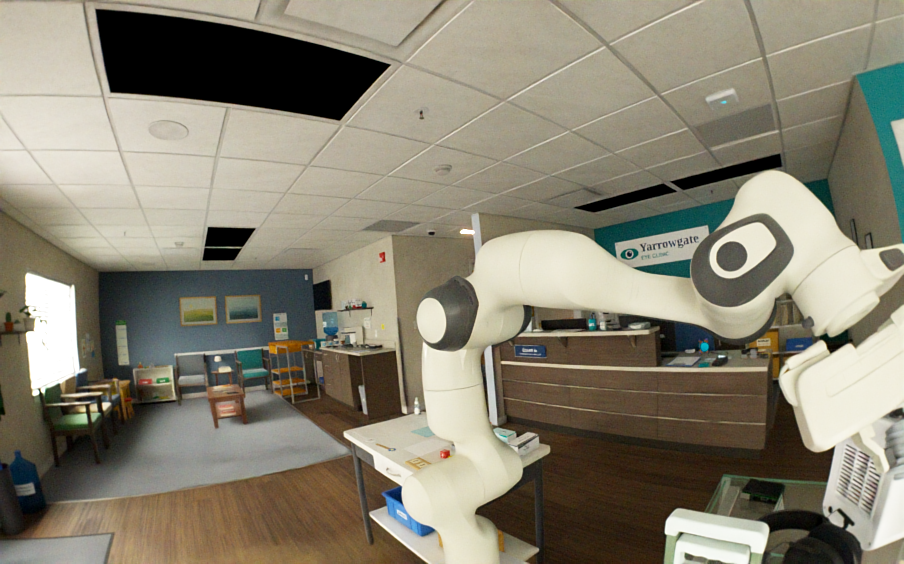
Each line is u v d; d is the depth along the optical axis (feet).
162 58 3.362
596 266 1.481
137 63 3.272
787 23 3.080
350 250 19.251
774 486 1.658
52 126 3.681
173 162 6.180
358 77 4.763
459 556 1.872
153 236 11.281
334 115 5.736
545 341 11.787
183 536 5.526
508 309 1.883
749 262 0.912
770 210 0.941
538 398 11.982
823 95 4.576
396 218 13.376
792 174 9.637
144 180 6.633
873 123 3.565
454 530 1.831
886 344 0.598
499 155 8.227
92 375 13.530
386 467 5.243
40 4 1.754
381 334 17.134
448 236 17.907
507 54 4.503
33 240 7.765
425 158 8.066
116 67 3.180
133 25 2.671
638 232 16.935
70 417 8.296
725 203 13.432
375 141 6.931
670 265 15.661
